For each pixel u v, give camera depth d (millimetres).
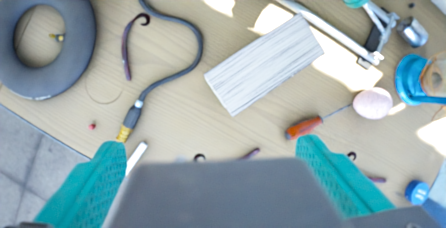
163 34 459
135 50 457
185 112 477
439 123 534
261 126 493
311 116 500
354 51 495
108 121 465
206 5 461
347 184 97
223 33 469
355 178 99
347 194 91
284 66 338
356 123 511
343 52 493
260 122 492
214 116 483
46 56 441
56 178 1340
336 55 492
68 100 454
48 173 1332
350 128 510
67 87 433
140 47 458
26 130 1296
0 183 1307
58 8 413
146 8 441
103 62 454
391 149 526
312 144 131
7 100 441
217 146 489
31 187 1329
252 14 470
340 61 494
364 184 94
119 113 466
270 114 492
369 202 84
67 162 1337
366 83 504
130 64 459
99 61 453
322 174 112
